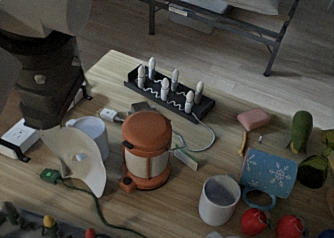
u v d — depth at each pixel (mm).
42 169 757
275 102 2215
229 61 2449
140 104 921
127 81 1021
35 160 784
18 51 342
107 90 981
